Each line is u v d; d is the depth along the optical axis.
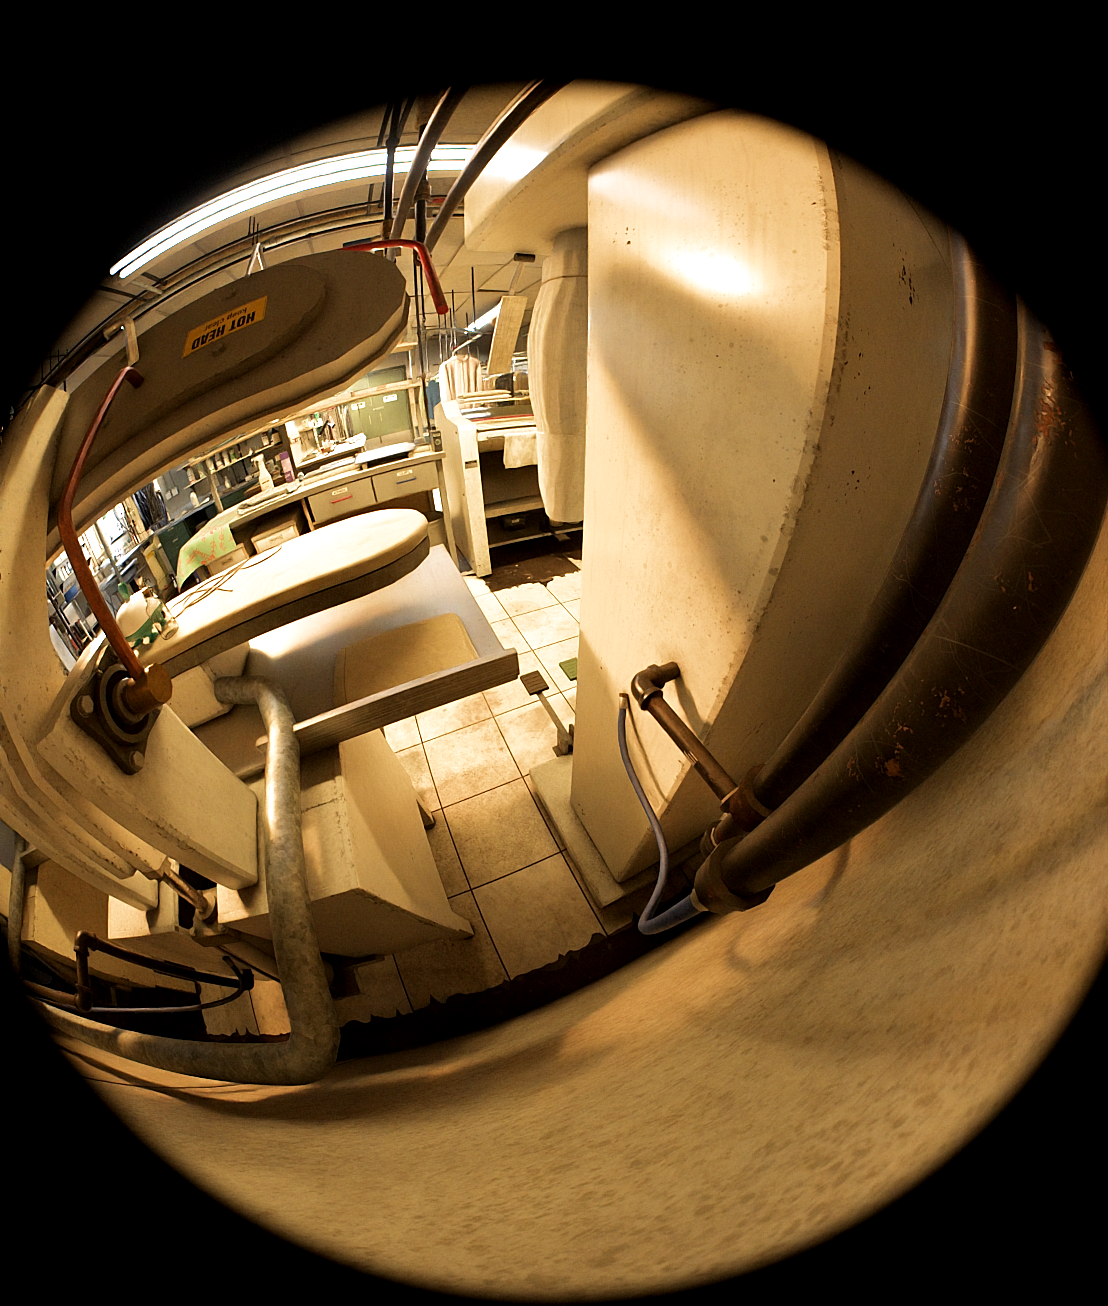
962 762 0.195
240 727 0.497
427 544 0.599
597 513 0.440
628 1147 0.065
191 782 0.277
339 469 1.601
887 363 0.118
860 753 0.056
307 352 0.204
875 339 0.100
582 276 0.327
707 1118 0.066
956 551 0.058
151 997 0.435
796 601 0.280
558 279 0.339
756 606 0.271
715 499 0.264
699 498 0.280
